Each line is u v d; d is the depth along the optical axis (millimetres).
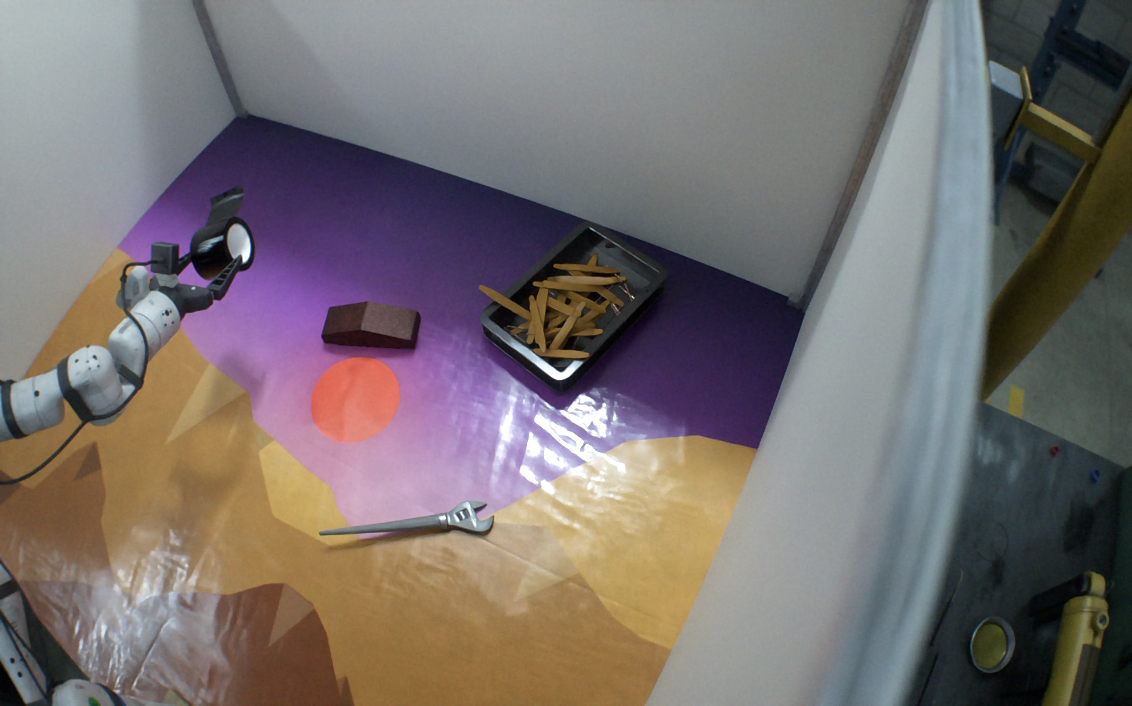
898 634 166
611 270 1263
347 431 1118
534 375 1158
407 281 1283
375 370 1181
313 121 1496
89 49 1041
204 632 917
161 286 836
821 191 1017
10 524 979
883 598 176
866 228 689
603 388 1160
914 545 180
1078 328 2306
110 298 1281
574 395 1154
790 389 931
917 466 198
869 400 365
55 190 1113
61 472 1052
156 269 814
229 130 1563
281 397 1152
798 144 967
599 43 984
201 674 877
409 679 901
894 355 341
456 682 901
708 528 1028
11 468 1047
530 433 1118
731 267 1270
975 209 252
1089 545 1049
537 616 958
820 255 1103
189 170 1489
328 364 1188
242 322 1239
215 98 1489
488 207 1380
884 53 766
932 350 216
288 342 1213
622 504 1052
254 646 913
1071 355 2236
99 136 1180
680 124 1048
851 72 818
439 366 1185
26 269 1101
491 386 1164
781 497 568
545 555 1009
